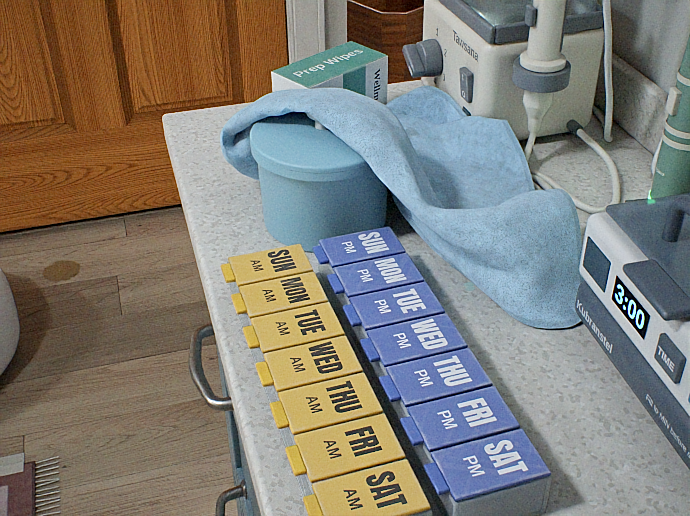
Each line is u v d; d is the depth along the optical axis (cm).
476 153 70.8
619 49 77.0
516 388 51.0
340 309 56.9
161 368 178.0
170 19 198.2
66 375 176.6
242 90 212.2
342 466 42.5
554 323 54.9
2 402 170.7
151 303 194.9
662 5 70.0
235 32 203.9
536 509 44.1
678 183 57.0
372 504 40.7
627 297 47.8
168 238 215.2
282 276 54.9
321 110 58.3
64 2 189.0
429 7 76.3
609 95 67.6
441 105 75.8
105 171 214.1
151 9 195.8
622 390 50.8
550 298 55.1
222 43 205.0
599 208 65.3
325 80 69.7
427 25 77.5
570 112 73.0
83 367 178.4
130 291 198.4
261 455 47.1
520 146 68.9
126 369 177.8
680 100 54.4
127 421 166.3
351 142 57.5
